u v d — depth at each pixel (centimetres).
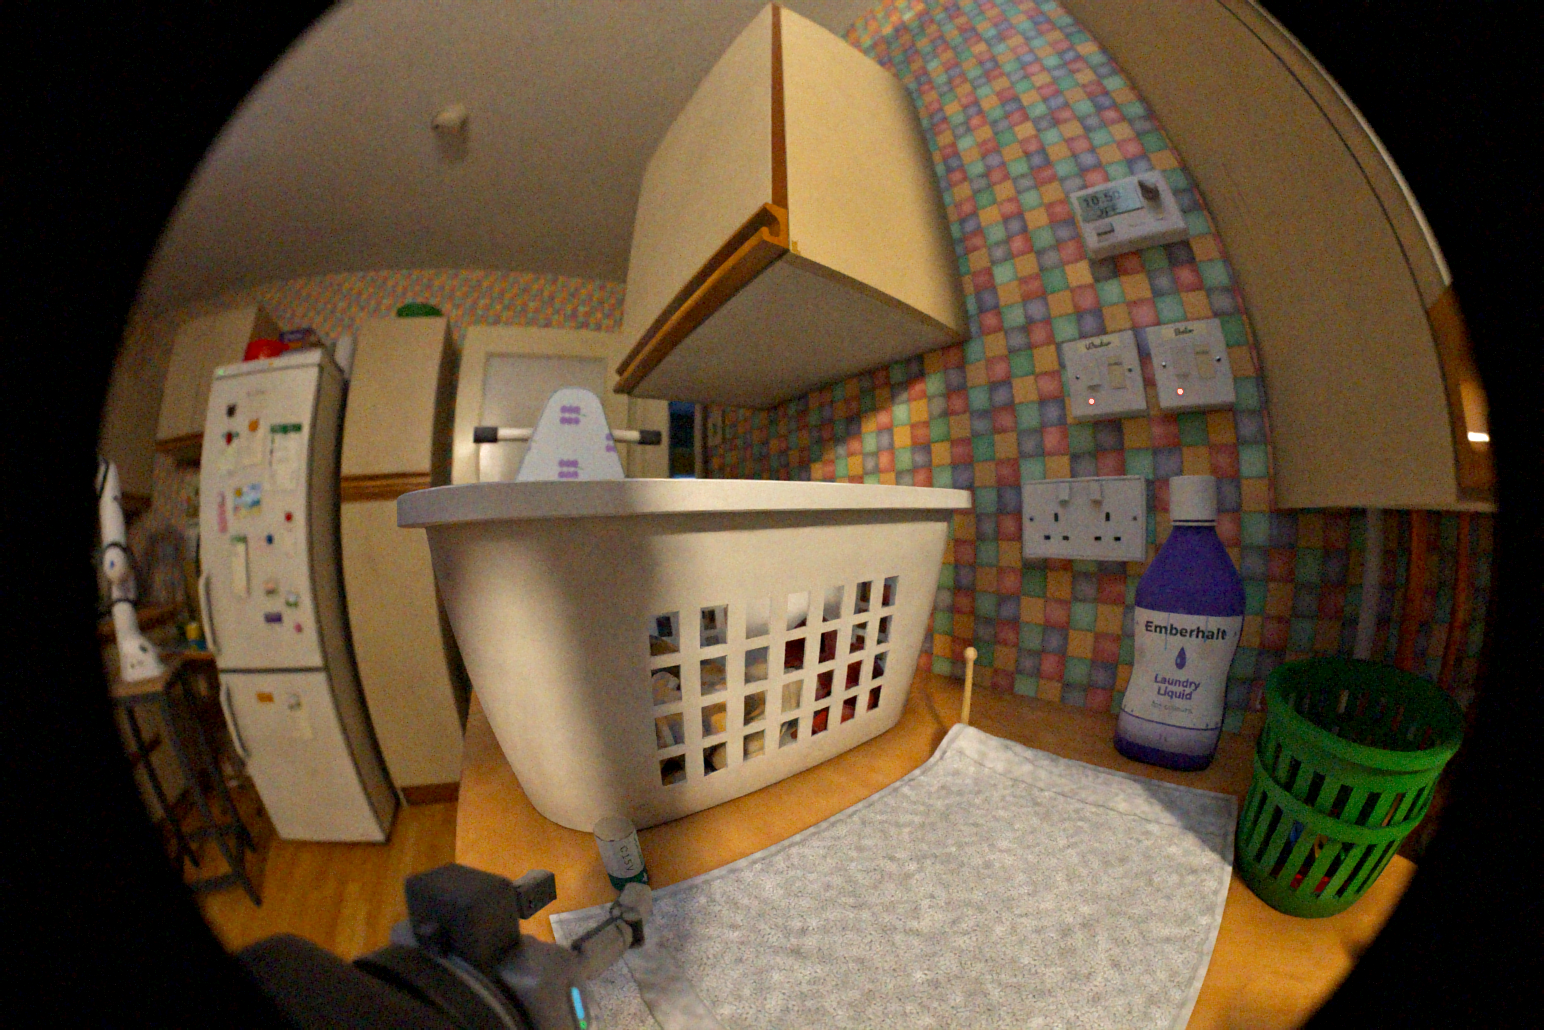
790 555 29.4
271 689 55.9
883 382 62.7
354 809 69.7
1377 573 10.7
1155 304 29.7
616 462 69.8
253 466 54.0
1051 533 41.1
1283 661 20.8
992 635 50.3
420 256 113.3
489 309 149.1
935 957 13.6
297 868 39.1
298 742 60.1
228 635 45.1
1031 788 27.2
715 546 25.8
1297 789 8.1
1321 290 6.2
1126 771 25.9
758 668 48.5
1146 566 34.4
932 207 46.1
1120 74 20.2
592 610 21.6
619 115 79.8
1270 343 16.5
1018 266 42.2
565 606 20.7
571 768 22.3
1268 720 12.9
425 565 116.0
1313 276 6.4
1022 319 43.4
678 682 37.1
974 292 48.0
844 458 70.8
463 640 20.3
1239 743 22.4
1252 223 11.2
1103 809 21.9
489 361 137.4
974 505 52.0
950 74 40.1
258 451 55.0
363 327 90.7
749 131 32.9
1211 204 18.3
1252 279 15.9
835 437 72.2
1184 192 22.2
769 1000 11.7
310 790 58.9
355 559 97.4
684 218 46.3
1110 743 31.0
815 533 30.4
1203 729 21.9
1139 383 31.1
